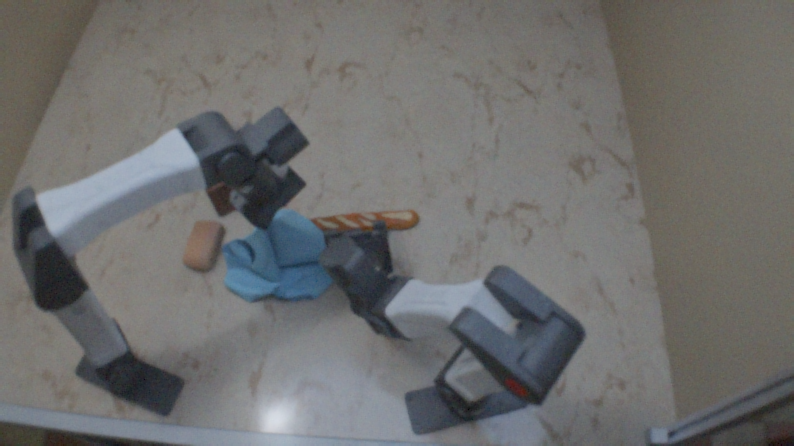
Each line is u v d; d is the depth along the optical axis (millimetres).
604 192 1131
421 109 1242
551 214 1109
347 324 1010
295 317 1018
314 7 1414
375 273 808
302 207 1128
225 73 1310
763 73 693
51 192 610
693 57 899
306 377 965
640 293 1025
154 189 649
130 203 640
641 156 1133
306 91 1275
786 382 591
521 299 590
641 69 1135
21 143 1193
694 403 854
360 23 1380
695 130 894
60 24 1299
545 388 568
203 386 959
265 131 728
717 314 804
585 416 922
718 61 815
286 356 983
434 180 1152
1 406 943
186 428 927
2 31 1094
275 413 936
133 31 1396
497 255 1069
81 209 604
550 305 591
